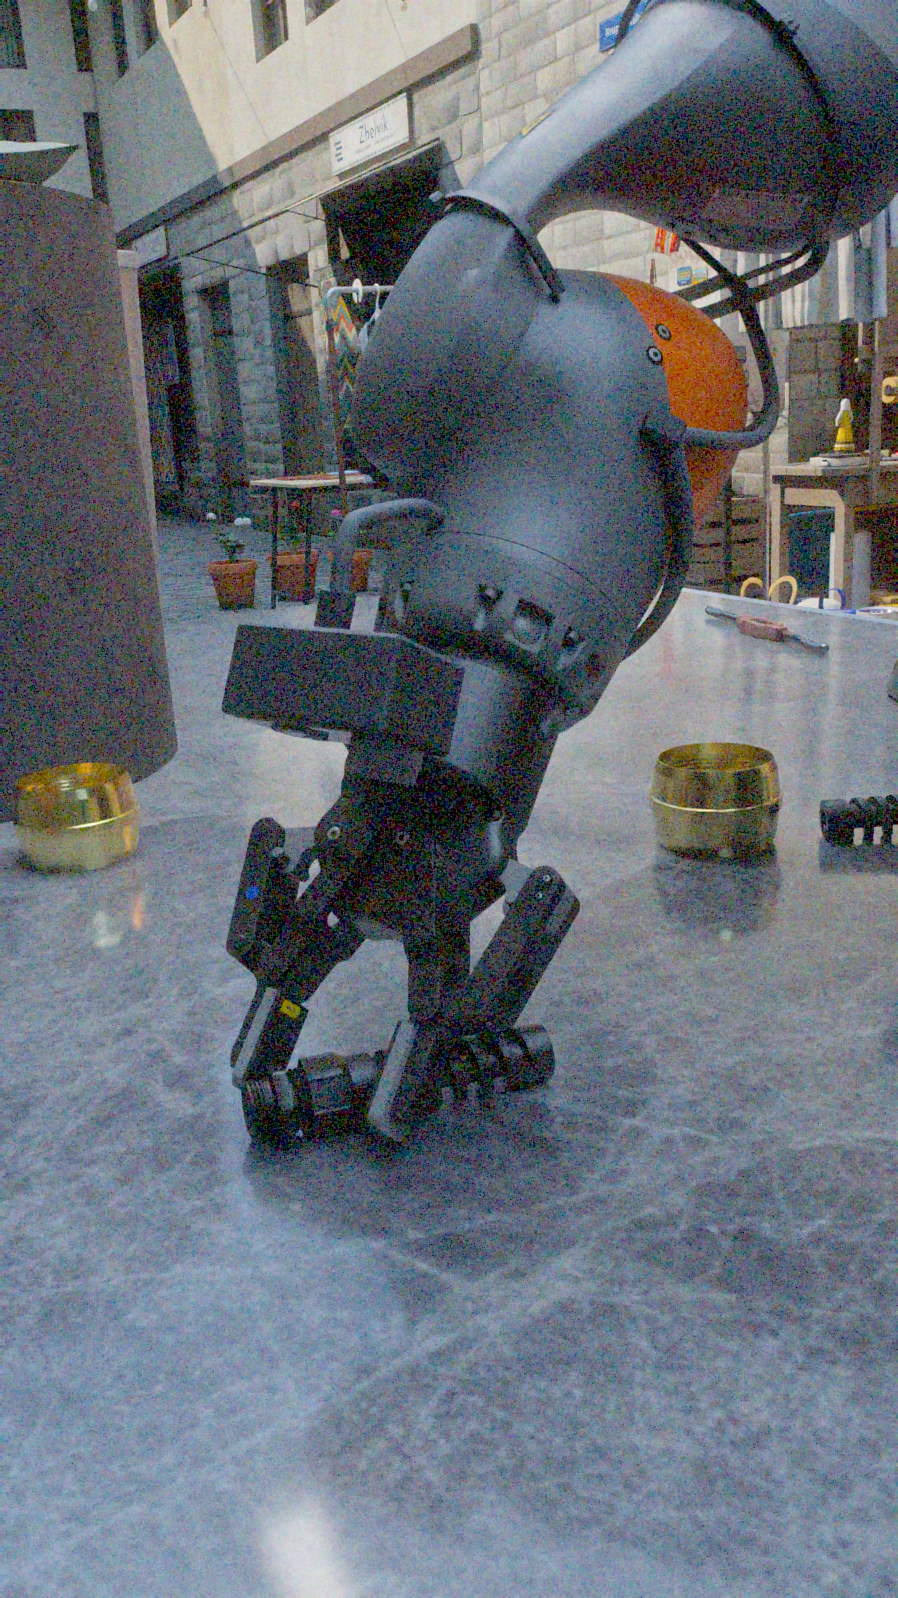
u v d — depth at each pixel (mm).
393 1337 368
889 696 1068
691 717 1041
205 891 725
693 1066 504
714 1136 456
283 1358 362
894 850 720
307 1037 548
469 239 504
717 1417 332
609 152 512
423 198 8715
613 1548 296
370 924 490
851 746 929
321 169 9873
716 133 518
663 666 1240
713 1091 485
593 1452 323
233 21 10896
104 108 14690
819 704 1056
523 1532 302
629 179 530
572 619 497
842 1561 289
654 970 590
